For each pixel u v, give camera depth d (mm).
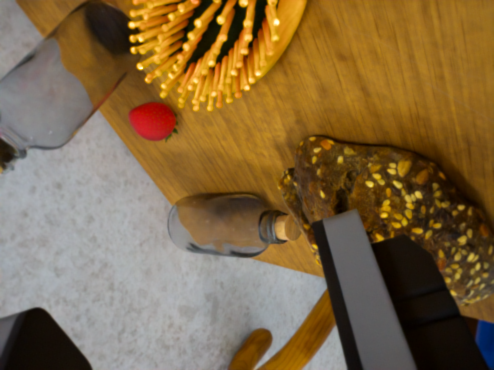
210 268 476
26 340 80
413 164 225
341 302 62
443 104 205
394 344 55
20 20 308
